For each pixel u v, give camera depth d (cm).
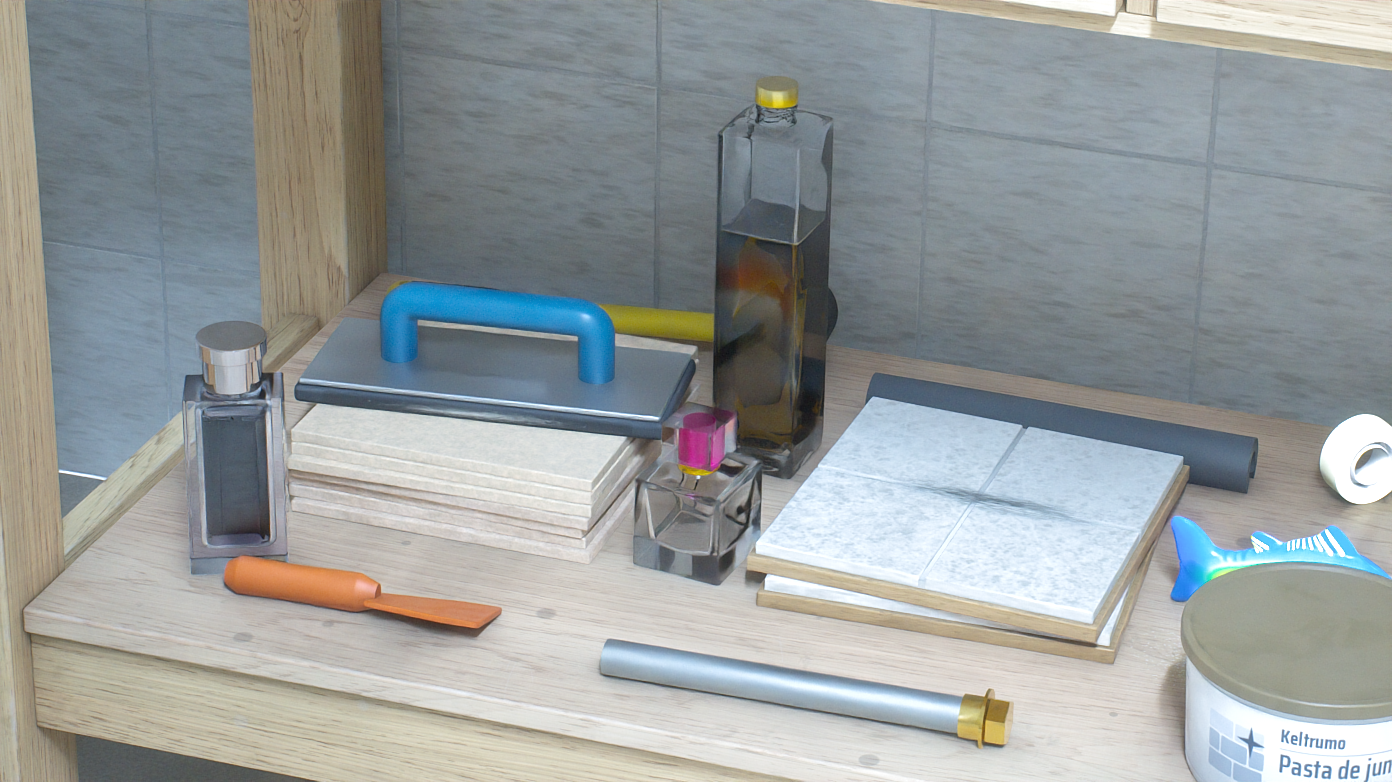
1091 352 233.0
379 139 237.3
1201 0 160.1
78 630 195.3
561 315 208.1
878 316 236.7
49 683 198.5
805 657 194.0
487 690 189.5
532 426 207.3
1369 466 214.9
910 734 186.9
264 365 229.9
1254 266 226.9
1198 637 181.5
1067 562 198.2
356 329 215.5
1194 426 223.1
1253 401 230.9
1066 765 184.6
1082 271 230.8
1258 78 221.7
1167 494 208.2
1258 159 223.9
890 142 231.2
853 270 235.9
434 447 204.4
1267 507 213.1
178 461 218.7
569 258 242.2
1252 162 224.1
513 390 208.3
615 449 205.0
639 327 228.5
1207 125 224.0
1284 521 211.4
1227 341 229.7
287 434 217.2
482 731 190.8
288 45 229.5
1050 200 229.4
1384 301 225.2
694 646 194.7
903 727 187.5
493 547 204.5
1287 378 229.5
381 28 239.3
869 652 194.8
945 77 228.1
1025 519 202.9
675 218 238.4
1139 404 225.8
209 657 193.4
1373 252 224.1
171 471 212.0
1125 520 203.3
